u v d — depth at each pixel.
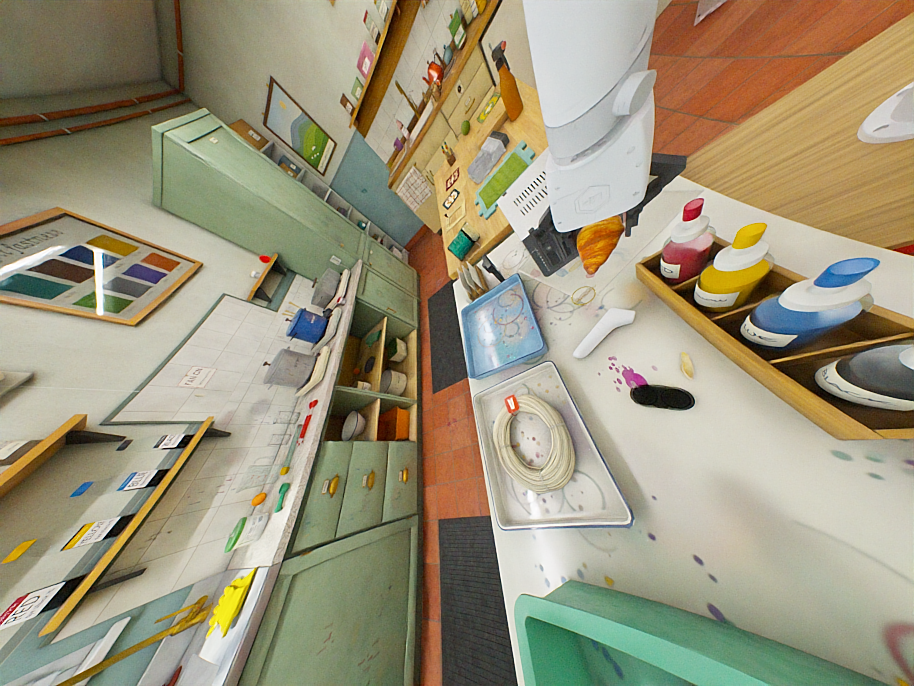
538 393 0.530
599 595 0.334
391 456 1.562
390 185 2.618
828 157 0.469
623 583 0.352
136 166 1.879
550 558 0.414
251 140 2.450
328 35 2.239
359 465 1.380
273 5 2.145
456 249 0.907
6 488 1.038
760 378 0.326
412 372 2.215
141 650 1.120
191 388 1.456
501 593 1.133
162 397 1.375
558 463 0.415
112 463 1.215
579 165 0.230
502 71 1.000
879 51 0.497
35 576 1.060
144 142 2.005
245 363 1.683
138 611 1.135
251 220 1.907
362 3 2.151
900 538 0.268
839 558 0.277
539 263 0.593
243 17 2.180
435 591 1.367
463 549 1.330
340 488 1.258
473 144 1.378
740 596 0.299
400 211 3.404
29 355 1.234
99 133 1.849
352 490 1.297
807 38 1.213
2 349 1.212
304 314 1.750
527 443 0.505
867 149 0.449
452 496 1.509
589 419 0.445
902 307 0.308
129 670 1.099
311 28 2.214
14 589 1.039
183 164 1.633
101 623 1.092
